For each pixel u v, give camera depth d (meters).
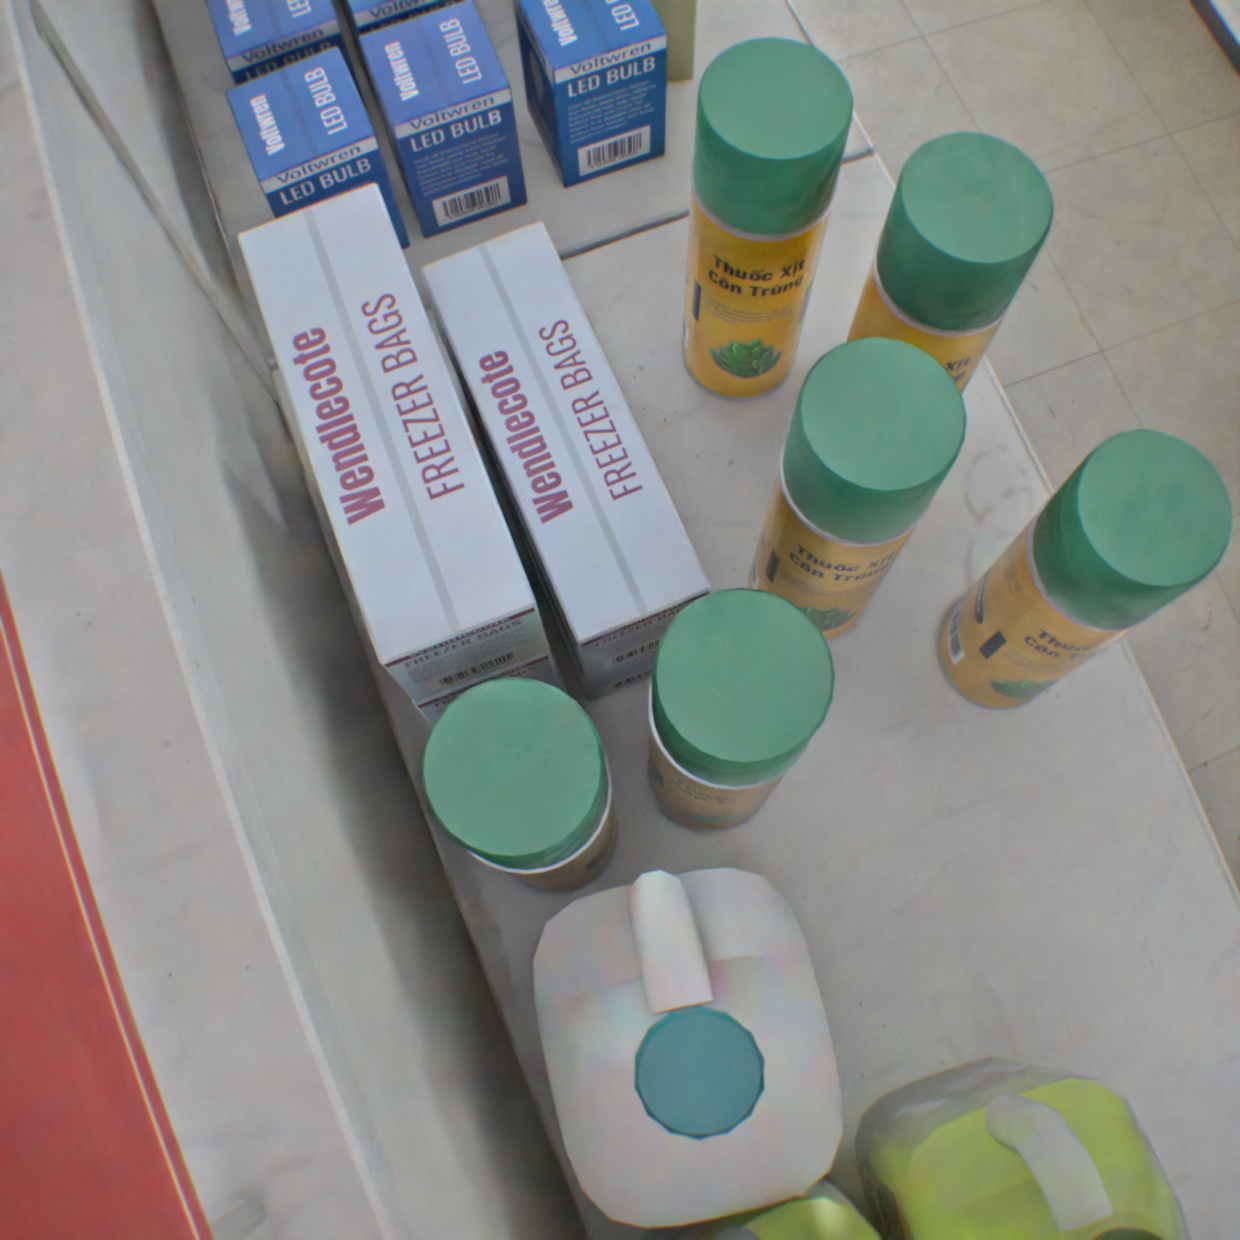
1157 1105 0.658
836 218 0.779
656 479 0.583
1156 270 2.000
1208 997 0.671
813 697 0.469
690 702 0.469
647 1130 0.439
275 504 0.622
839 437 0.491
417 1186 0.359
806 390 0.496
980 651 0.644
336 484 0.505
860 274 0.770
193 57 0.814
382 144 0.795
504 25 0.815
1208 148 2.055
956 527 0.733
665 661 0.472
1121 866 0.689
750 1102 0.403
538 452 0.586
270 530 0.576
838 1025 0.672
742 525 0.735
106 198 0.461
